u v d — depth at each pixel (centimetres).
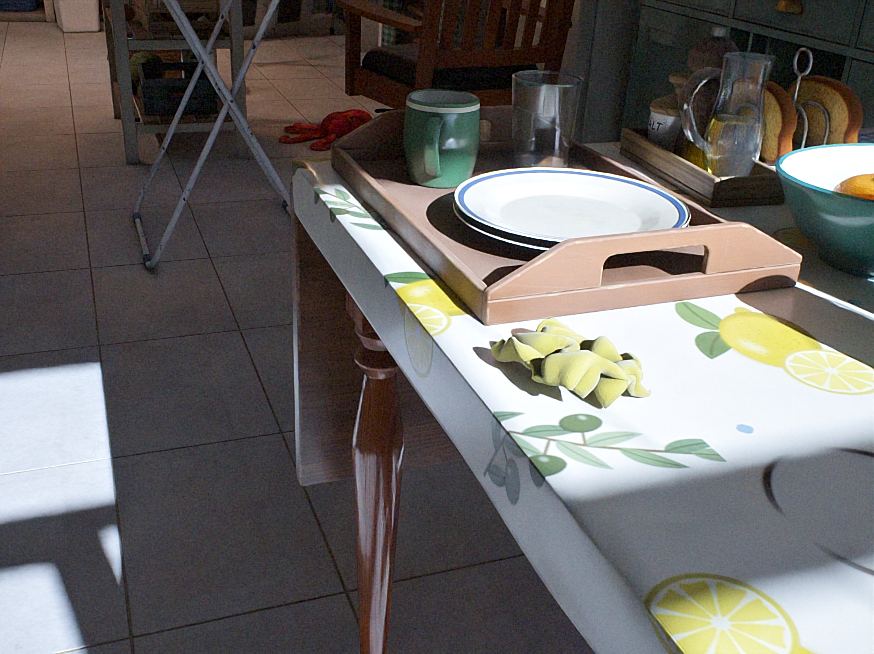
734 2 272.4
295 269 110.1
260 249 287.9
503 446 56.2
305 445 120.4
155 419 198.4
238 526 167.8
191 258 278.8
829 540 47.4
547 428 55.7
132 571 156.1
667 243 70.5
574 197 88.6
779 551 46.4
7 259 271.9
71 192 327.7
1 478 177.6
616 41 333.6
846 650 40.6
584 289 69.7
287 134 410.9
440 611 150.8
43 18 645.6
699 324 69.8
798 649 40.6
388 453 110.5
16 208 310.6
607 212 85.0
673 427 56.5
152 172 306.4
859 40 231.5
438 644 144.4
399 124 101.7
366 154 101.7
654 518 48.3
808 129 113.8
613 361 60.7
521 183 89.2
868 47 229.0
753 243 73.6
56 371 214.8
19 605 148.1
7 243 282.9
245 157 374.4
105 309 245.1
